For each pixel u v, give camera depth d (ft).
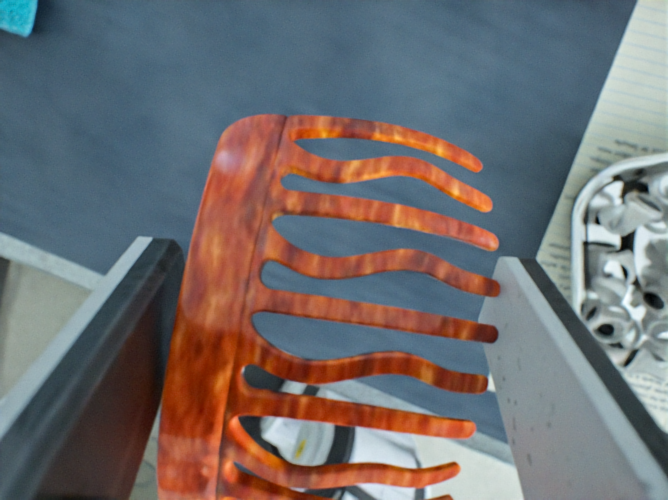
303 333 1.229
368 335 1.216
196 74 1.052
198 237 0.285
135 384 0.243
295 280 1.185
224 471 0.291
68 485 0.182
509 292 0.292
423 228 0.294
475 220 1.104
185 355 0.278
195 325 0.278
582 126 1.023
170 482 0.300
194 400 0.280
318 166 0.301
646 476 0.167
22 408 0.181
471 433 0.298
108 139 1.112
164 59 1.047
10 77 1.085
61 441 0.176
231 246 0.284
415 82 1.022
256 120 0.318
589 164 1.045
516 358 0.277
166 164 1.120
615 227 0.970
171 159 1.115
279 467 0.286
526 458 0.256
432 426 0.285
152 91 1.071
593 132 1.024
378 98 1.038
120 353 0.223
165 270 0.283
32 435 0.170
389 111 1.044
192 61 1.044
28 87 1.089
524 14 0.966
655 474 0.168
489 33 0.982
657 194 0.986
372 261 0.283
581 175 1.053
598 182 0.999
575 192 1.066
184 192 1.137
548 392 0.236
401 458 2.149
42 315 4.394
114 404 0.219
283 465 0.288
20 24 0.996
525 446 0.258
